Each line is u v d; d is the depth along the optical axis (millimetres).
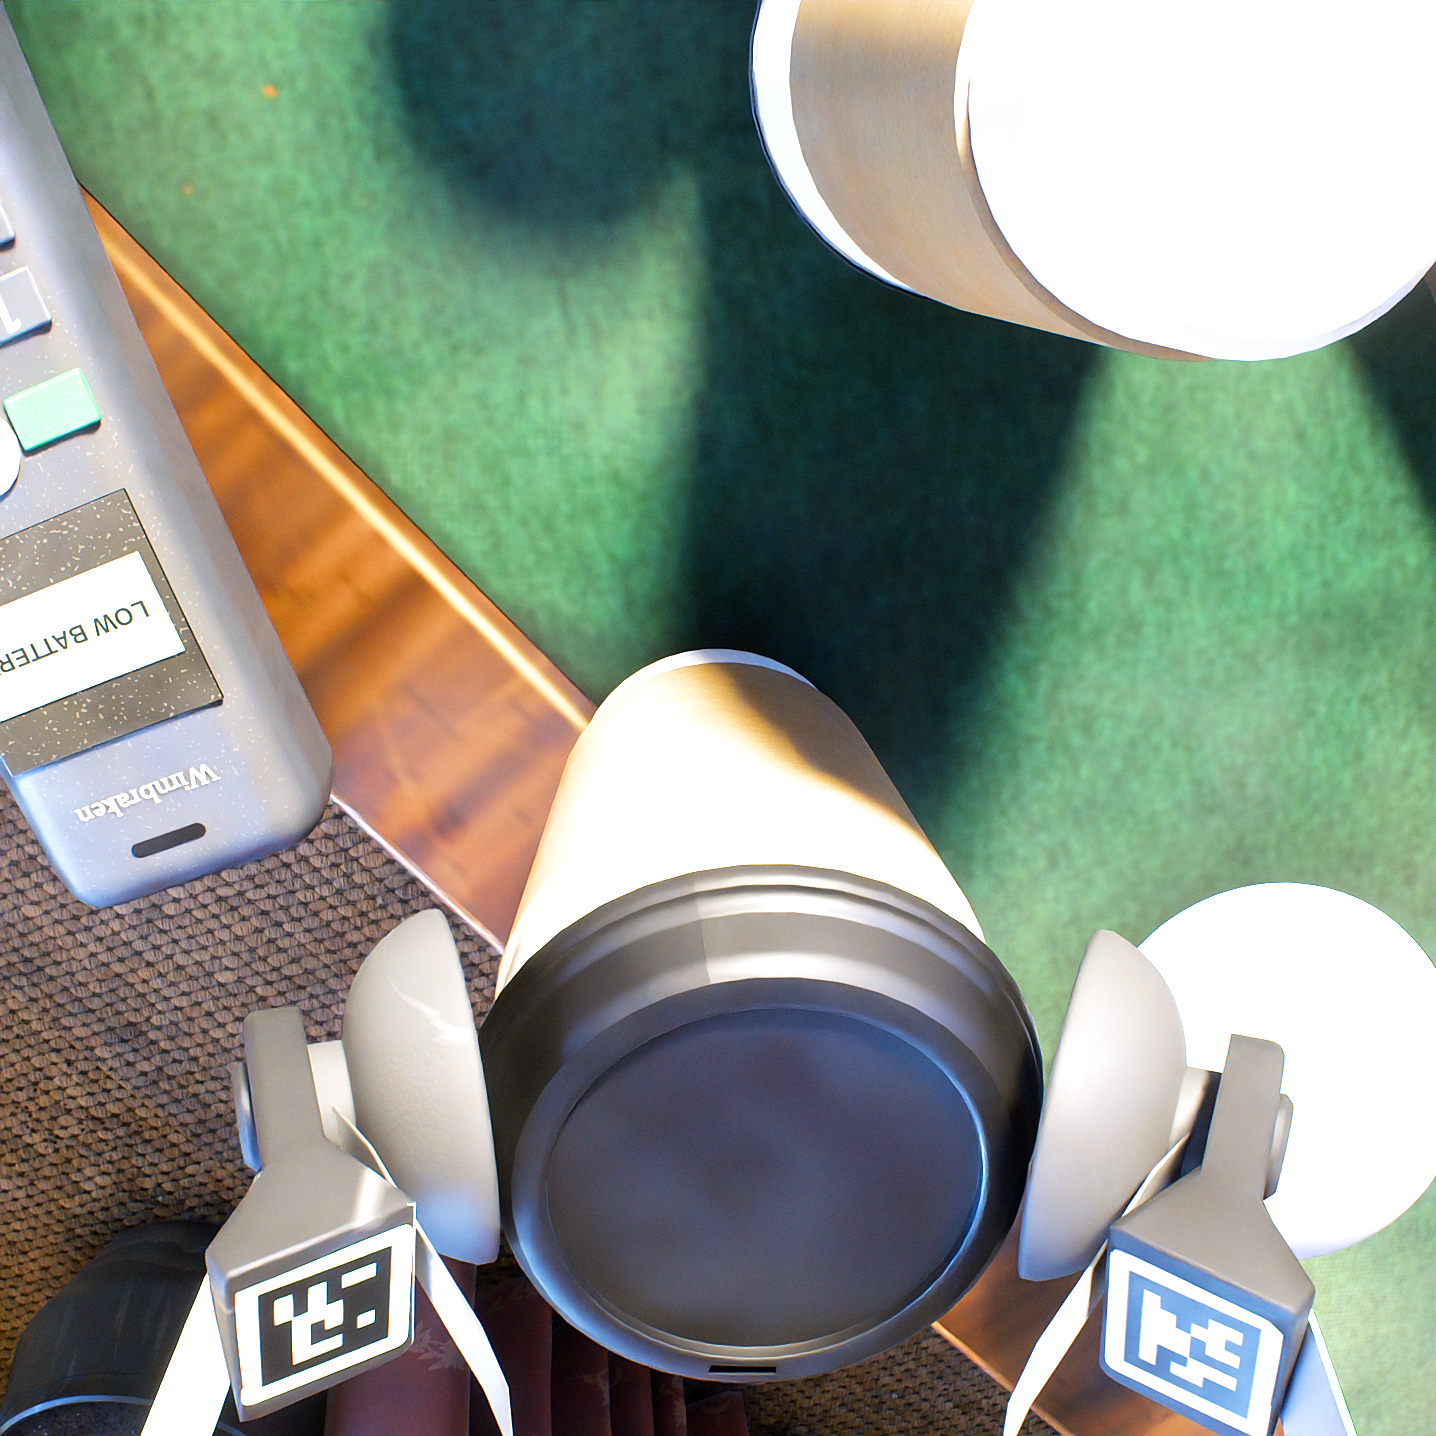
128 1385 1006
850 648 268
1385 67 133
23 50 220
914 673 271
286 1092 163
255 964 1118
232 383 244
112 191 230
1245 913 268
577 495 255
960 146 148
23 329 212
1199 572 266
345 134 230
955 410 253
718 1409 1277
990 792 281
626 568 260
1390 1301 340
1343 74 133
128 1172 1187
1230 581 267
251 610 246
